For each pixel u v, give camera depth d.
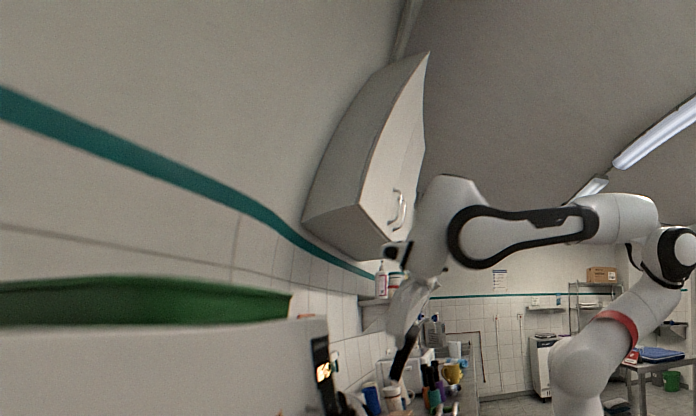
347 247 0.583
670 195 2.858
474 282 3.391
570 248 4.249
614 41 0.824
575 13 0.597
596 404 0.613
